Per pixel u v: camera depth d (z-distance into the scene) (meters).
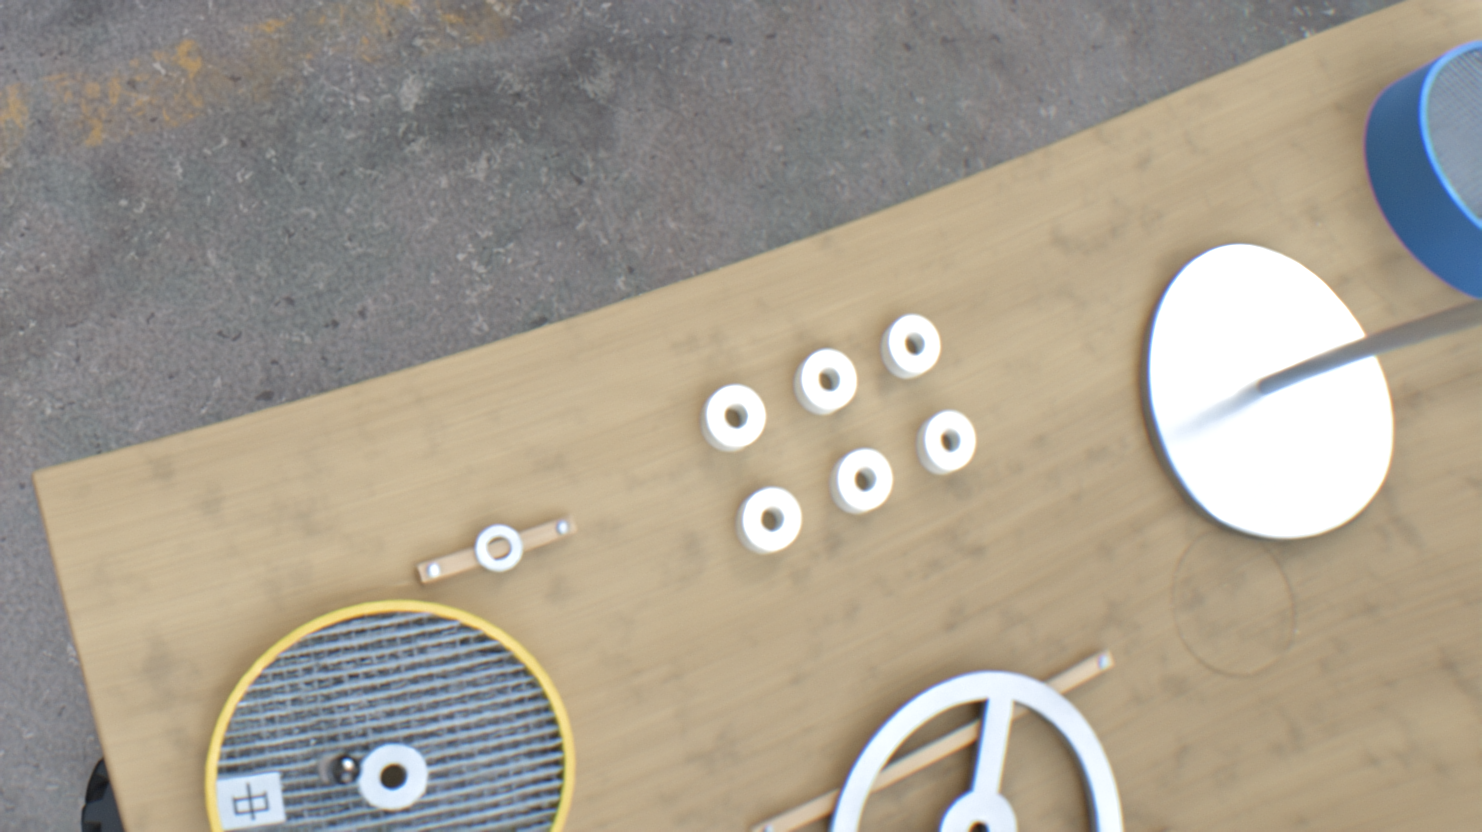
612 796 0.521
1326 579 0.519
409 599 0.566
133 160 1.532
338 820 0.518
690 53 1.549
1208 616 0.519
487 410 0.599
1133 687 0.510
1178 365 0.564
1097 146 0.628
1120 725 0.503
